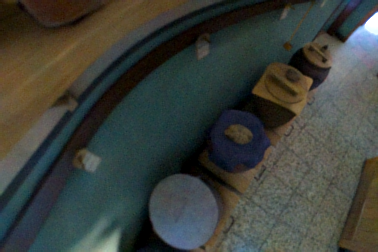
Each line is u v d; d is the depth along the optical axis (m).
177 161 0.677
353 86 2.534
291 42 1.225
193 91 0.508
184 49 0.320
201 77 0.504
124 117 0.198
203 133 0.859
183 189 0.493
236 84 0.887
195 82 0.485
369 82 2.910
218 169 0.962
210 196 0.565
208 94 0.644
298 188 1.427
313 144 1.701
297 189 1.417
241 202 1.077
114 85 0.123
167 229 0.380
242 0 0.390
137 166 0.322
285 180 1.377
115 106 0.146
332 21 2.429
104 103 0.106
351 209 1.667
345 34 2.742
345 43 2.923
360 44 3.334
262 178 1.254
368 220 1.390
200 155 0.905
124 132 0.214
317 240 1.338
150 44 0.187
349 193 1.767
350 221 1.546
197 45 0.327
